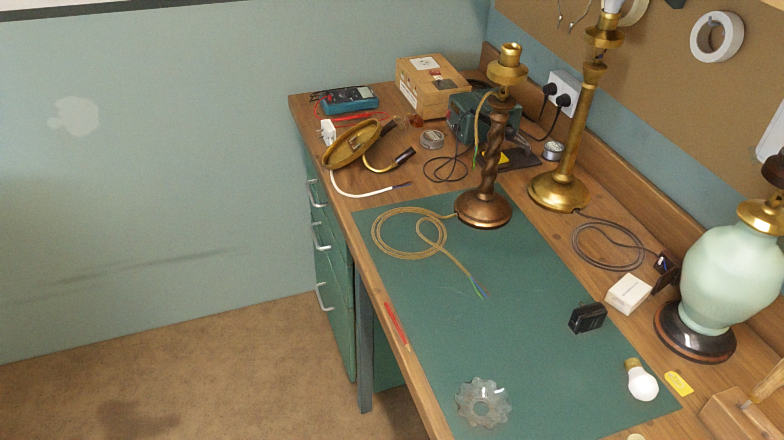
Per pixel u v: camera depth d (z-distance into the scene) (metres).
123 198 1.650
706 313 0.876
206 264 1.922
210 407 1.798
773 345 0.954
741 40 0.876
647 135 1.159
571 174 1.227
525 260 1.103
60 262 1.716
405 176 1.311
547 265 1.094
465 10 1.641
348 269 1.397
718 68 0.939
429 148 1.398
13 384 1.840
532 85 1.495
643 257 1.116
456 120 1.417
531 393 0.876
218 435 1.727
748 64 0.887
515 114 1.397
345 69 1.630
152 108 1.506
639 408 0.861
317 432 1.744
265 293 2.114
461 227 1.173
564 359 0.926
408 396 1.850
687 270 0.878
